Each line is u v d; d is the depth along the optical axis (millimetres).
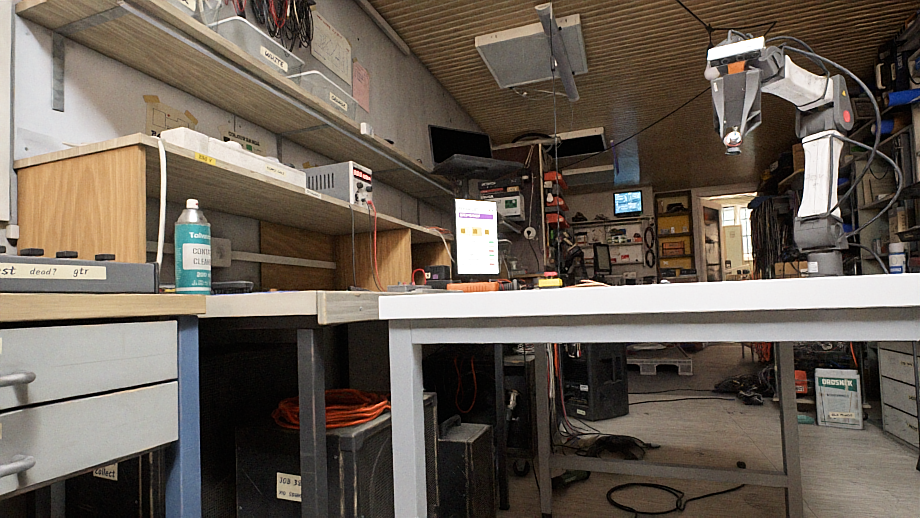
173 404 659
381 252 1960
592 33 2801
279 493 950
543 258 4300
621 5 2540
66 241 922
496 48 2821
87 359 558
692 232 6684
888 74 2948
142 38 1101
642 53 3044
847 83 3599
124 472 955
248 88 1369
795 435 1422
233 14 1573
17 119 989
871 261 3400
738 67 888
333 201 1412
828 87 1060
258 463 970
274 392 1293
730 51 875
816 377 2709
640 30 2781
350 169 1557
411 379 685
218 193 1243
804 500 1745
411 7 2488
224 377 1111
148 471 931
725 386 3698
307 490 727
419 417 700
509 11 2556
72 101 1090
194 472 696
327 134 1759
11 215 978
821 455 2213
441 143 2346
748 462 2156
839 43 3016
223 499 1140
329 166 1587
